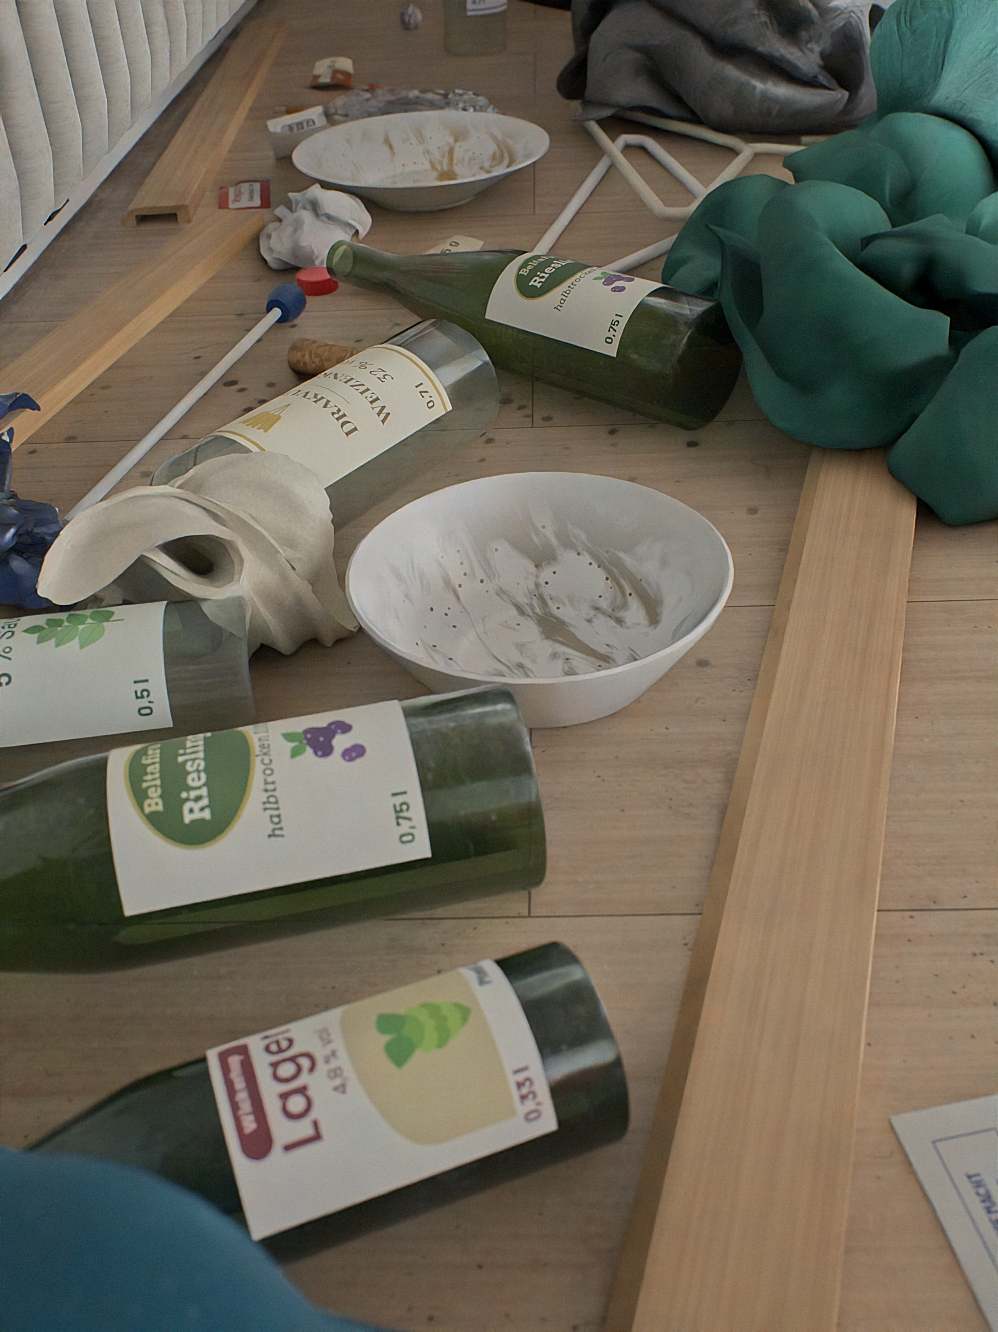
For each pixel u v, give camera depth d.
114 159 1.258
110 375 0.872
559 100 1.382
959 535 0.667
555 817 0.516
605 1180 0.391
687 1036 0.417
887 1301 0.358
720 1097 0.393
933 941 0.458
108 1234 0.195
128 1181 0.206
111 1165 0.210
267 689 0.590
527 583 0.627
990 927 0.462
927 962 0.450
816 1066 0.400
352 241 1.061
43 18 0.630
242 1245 0.206
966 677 0.575
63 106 0.653
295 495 0.598
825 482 0.687
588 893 0.483
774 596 0.631
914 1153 0.392
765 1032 0.411
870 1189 0.385
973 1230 0.372
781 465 0.733
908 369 0.695
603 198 1.119
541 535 0.626
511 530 0.625
